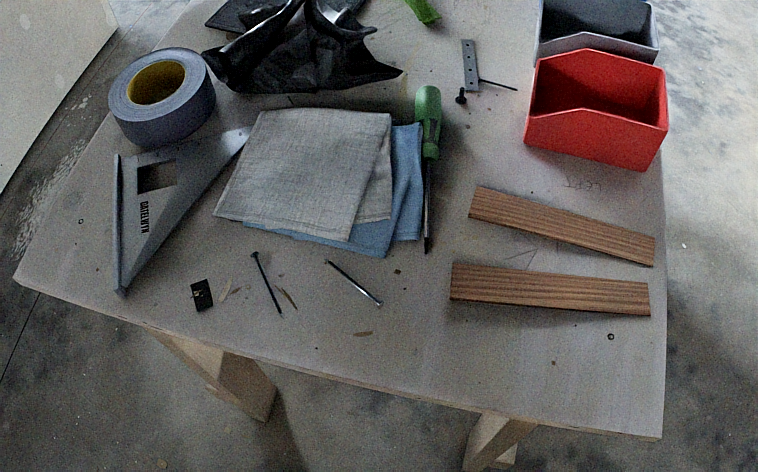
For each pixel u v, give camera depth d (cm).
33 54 156.3
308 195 54.7
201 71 60.0
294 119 59.8
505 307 49.7
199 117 60.7
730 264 140.5
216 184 57.3
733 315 132.5
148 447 117.6
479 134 60.3
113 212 53.3
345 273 51.2
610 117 52.0
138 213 54.2
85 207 56.2
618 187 56.5
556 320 49.0
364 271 51.8
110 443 117.6
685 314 133.3
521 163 58.2
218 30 71.3
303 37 58.2
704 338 129.6
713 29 196.9
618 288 50.2
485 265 51.9
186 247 53.4
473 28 70.2
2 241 147.8
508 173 57.5
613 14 65.8
